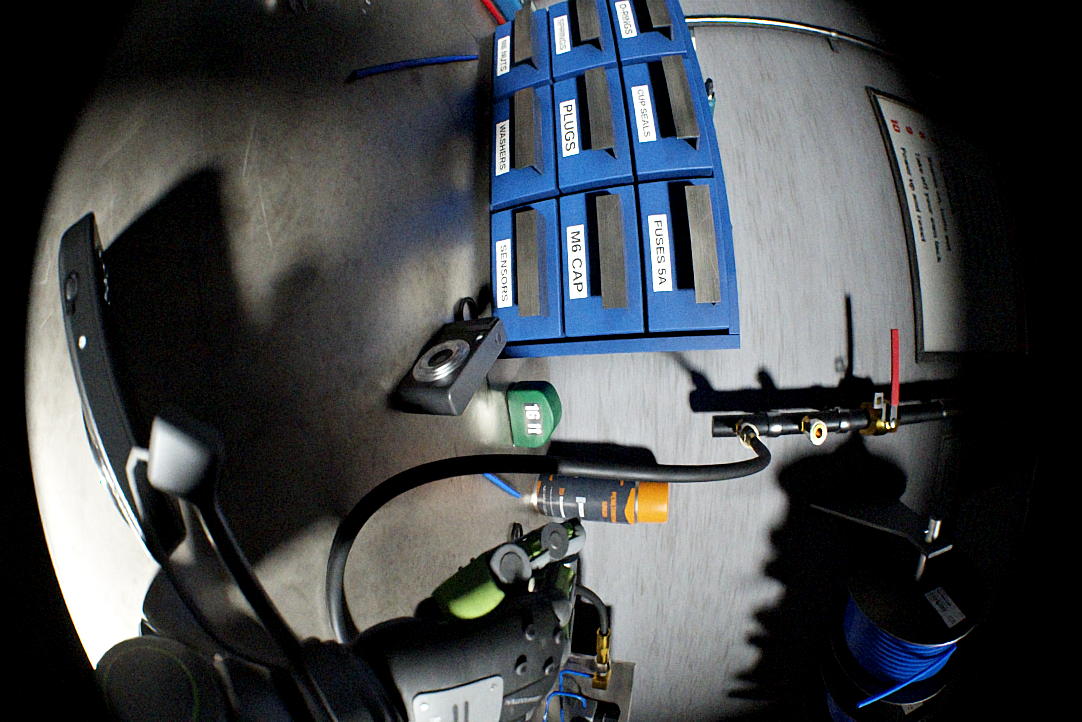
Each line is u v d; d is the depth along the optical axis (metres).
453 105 0.286
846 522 0.363
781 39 0.338
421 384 0.224
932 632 0.100
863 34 0.242
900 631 0.139
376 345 0.215
